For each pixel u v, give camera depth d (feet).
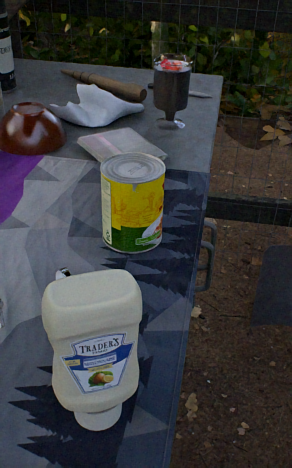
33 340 1.700
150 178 1.940
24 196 2.412
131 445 1.407
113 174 1.953
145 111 3.283
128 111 3.103
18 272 1.973
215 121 3.204
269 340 5.471
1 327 1.738
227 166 8.590
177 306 1.851
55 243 2.128
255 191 7.970
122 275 1.259
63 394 1.323
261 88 13.102
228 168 8.538
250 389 4.968
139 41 11.142
